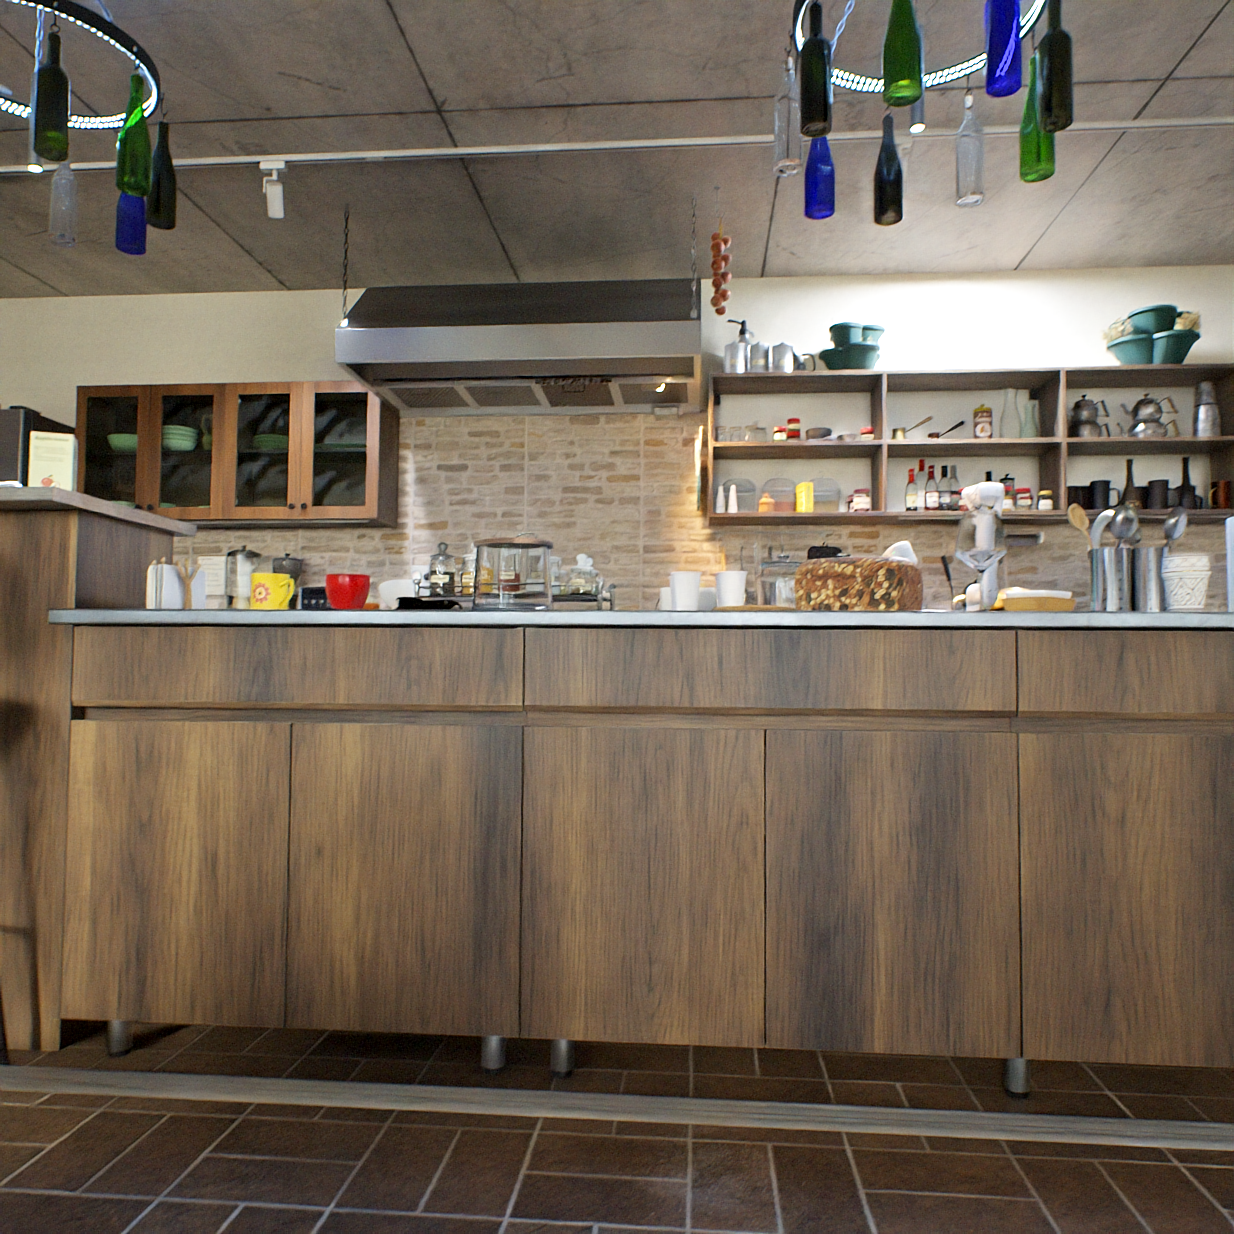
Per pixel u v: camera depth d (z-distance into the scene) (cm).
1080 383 465.2
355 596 215.3
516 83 329.6
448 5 290.8
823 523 475.2
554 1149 161.9
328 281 501.9
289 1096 179.0
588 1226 139.8
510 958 184.8
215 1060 197.1
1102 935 175.5
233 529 510.2
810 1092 184.4
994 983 176.8
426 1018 185.7
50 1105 176.6
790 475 484.5
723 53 312.6
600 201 413.1
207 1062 196.1
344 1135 166.2
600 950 183.4
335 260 475.7
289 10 293.6
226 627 193.1
